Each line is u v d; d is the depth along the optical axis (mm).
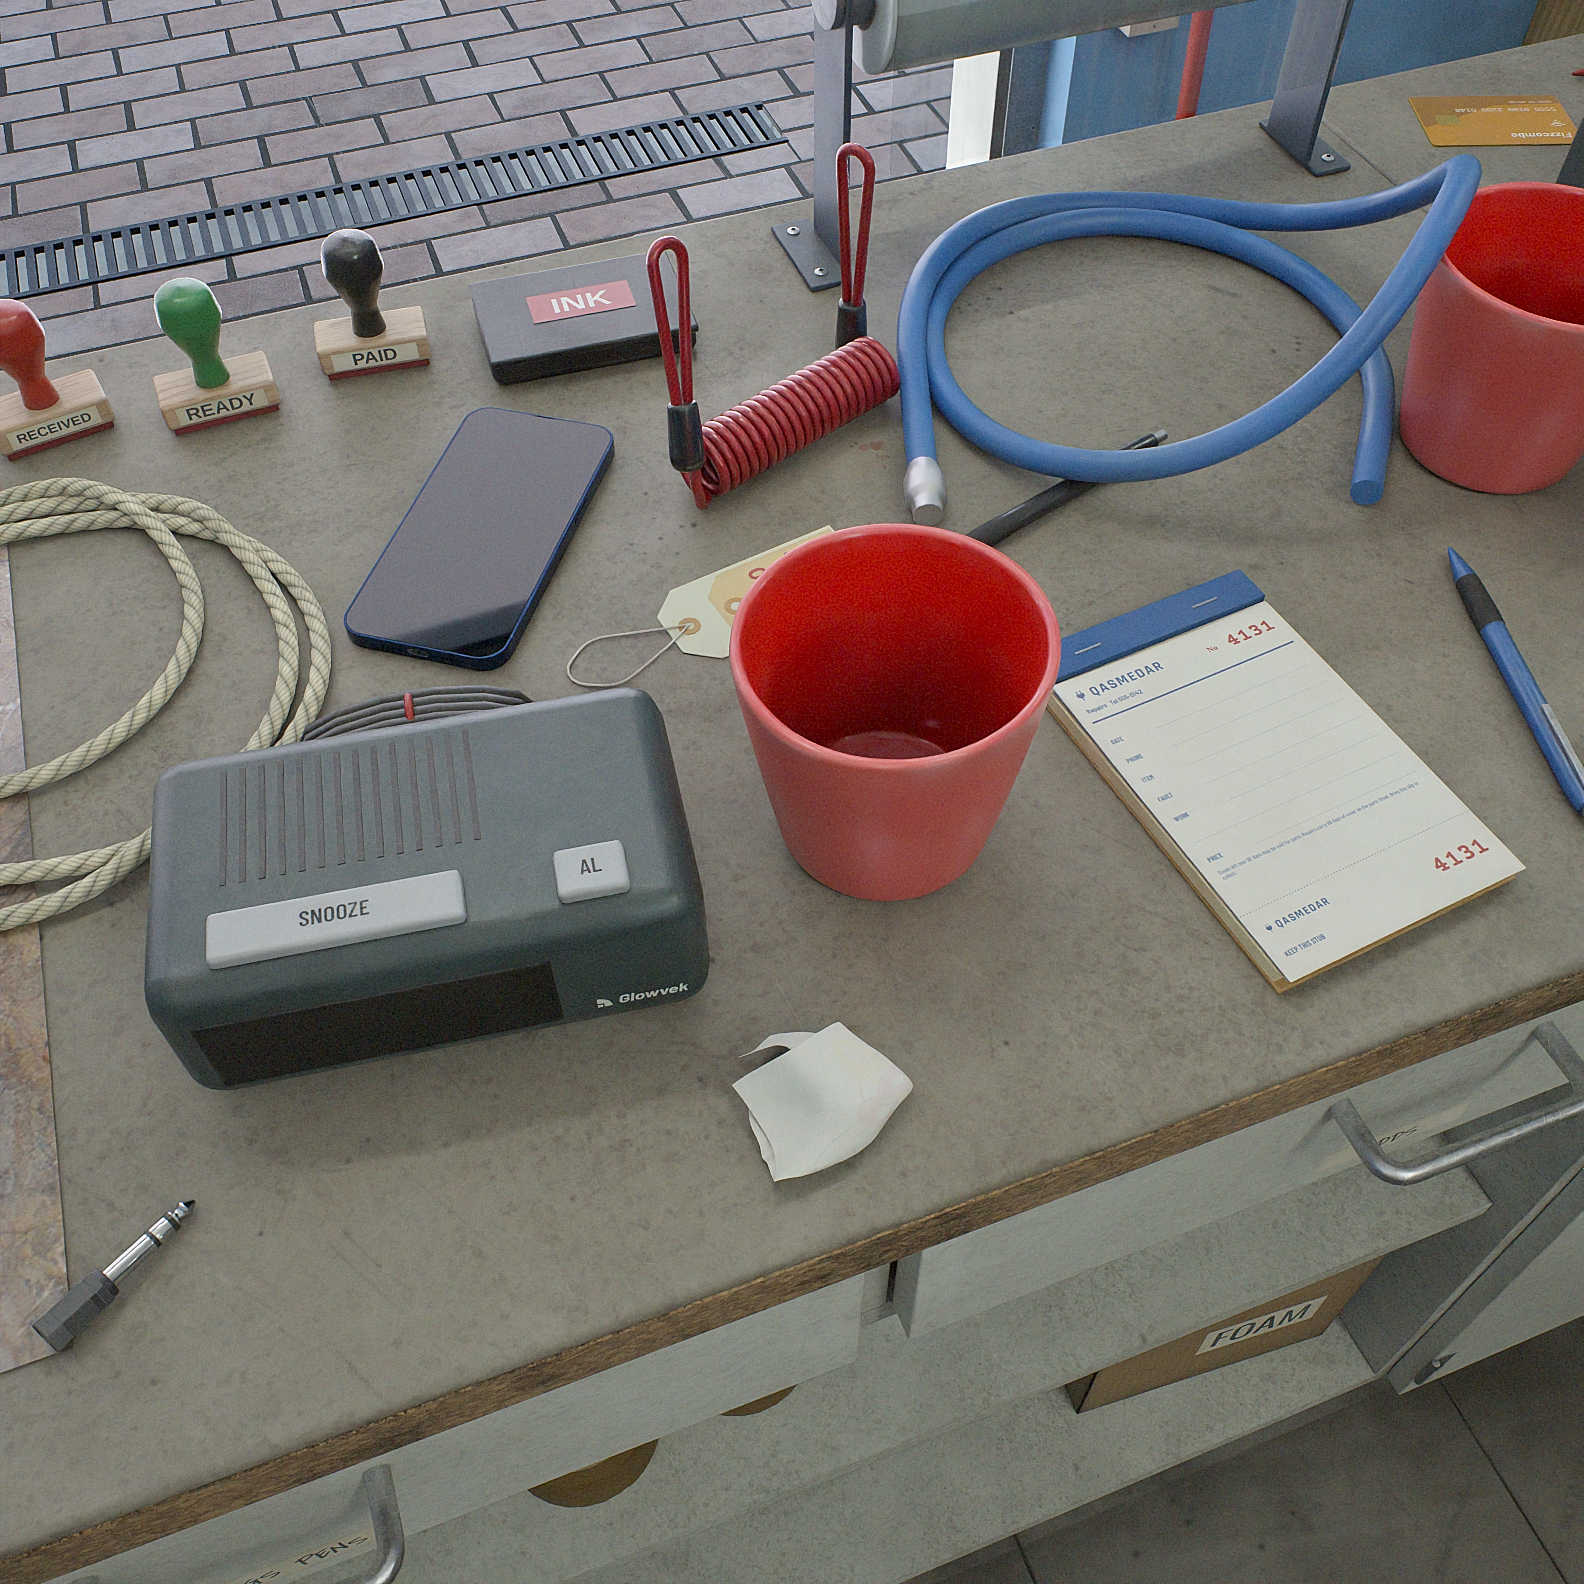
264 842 474
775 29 2872
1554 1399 1317
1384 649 611
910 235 798
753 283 772
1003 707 530
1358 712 577
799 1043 478
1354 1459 1288
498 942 455
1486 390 622
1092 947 525
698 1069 497
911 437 672
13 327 649
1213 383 719
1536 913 533
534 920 457
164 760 580
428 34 2871
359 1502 530
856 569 525
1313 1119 596
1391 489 671
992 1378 932
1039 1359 939
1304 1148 621
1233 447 623
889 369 689
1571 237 654
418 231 2457
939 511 647
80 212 2503
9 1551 411
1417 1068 595
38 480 682
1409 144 850
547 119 2673
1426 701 594
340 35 2875
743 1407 905
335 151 2615
